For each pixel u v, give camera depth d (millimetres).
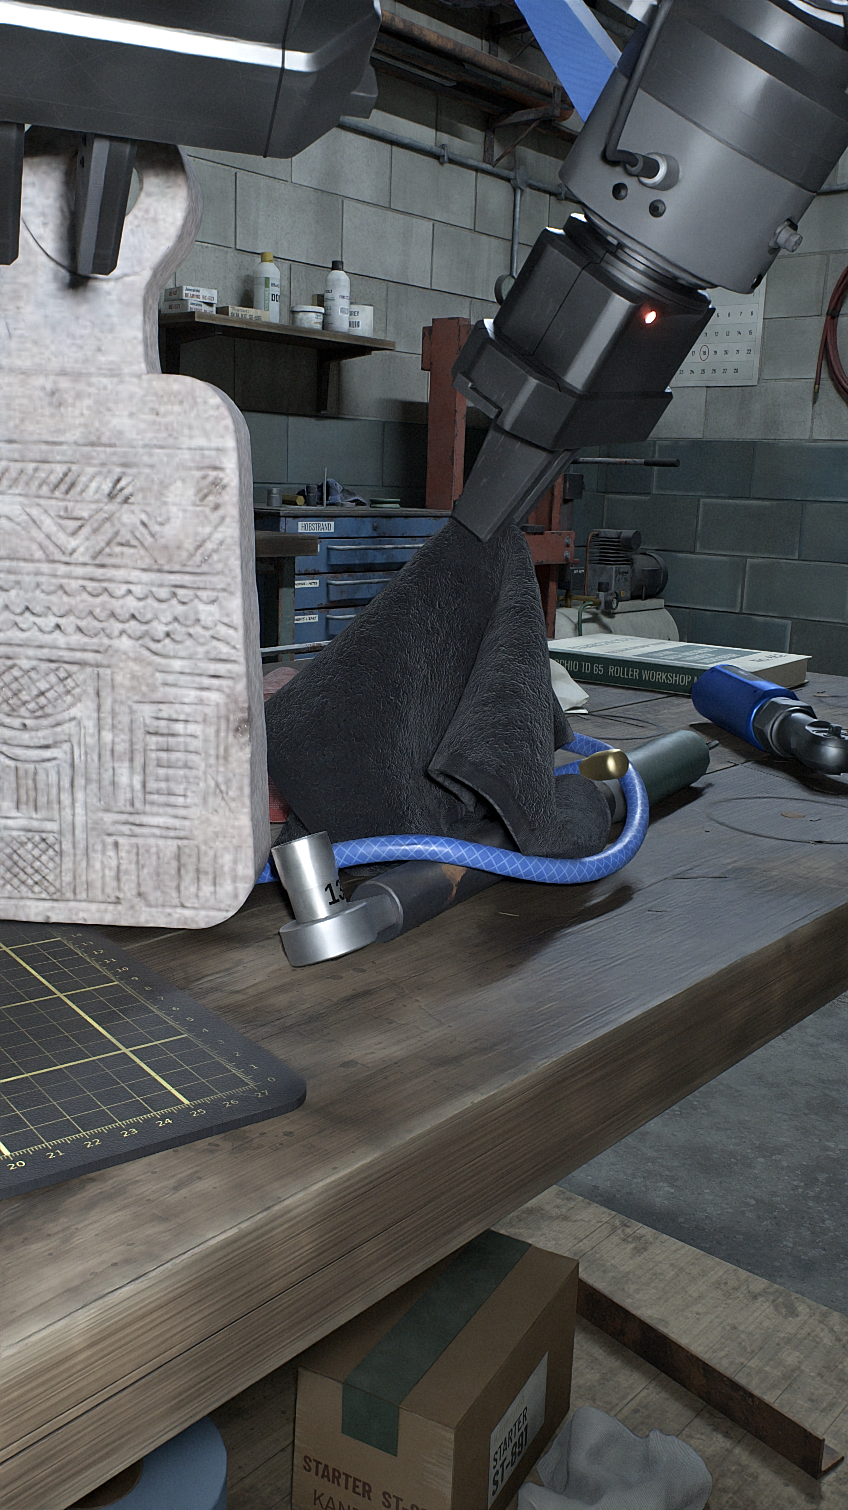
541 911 539
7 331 451
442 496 3751
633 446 4837
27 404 453
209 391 449
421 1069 391
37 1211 310
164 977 455
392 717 564
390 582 578
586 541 4906
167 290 3214
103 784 480
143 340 450
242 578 465
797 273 4347
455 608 581
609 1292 1345
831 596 4423
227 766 476
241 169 3415
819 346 4333
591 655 1161
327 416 3796
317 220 3635
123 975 446
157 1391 294
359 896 496
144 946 483
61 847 486
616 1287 1354
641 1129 2144
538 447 538
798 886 586
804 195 469
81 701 474
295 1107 363
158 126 250
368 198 3772
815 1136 2141
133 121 248
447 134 3979
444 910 522
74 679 472
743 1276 1381
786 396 4430
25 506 460
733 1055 501
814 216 4285
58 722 476
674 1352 1211
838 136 456
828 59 444
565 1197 1521
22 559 465
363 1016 428
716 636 4724
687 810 716
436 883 510
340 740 556
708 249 467
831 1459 1117
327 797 556
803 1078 2351
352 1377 982
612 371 500
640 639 1289
